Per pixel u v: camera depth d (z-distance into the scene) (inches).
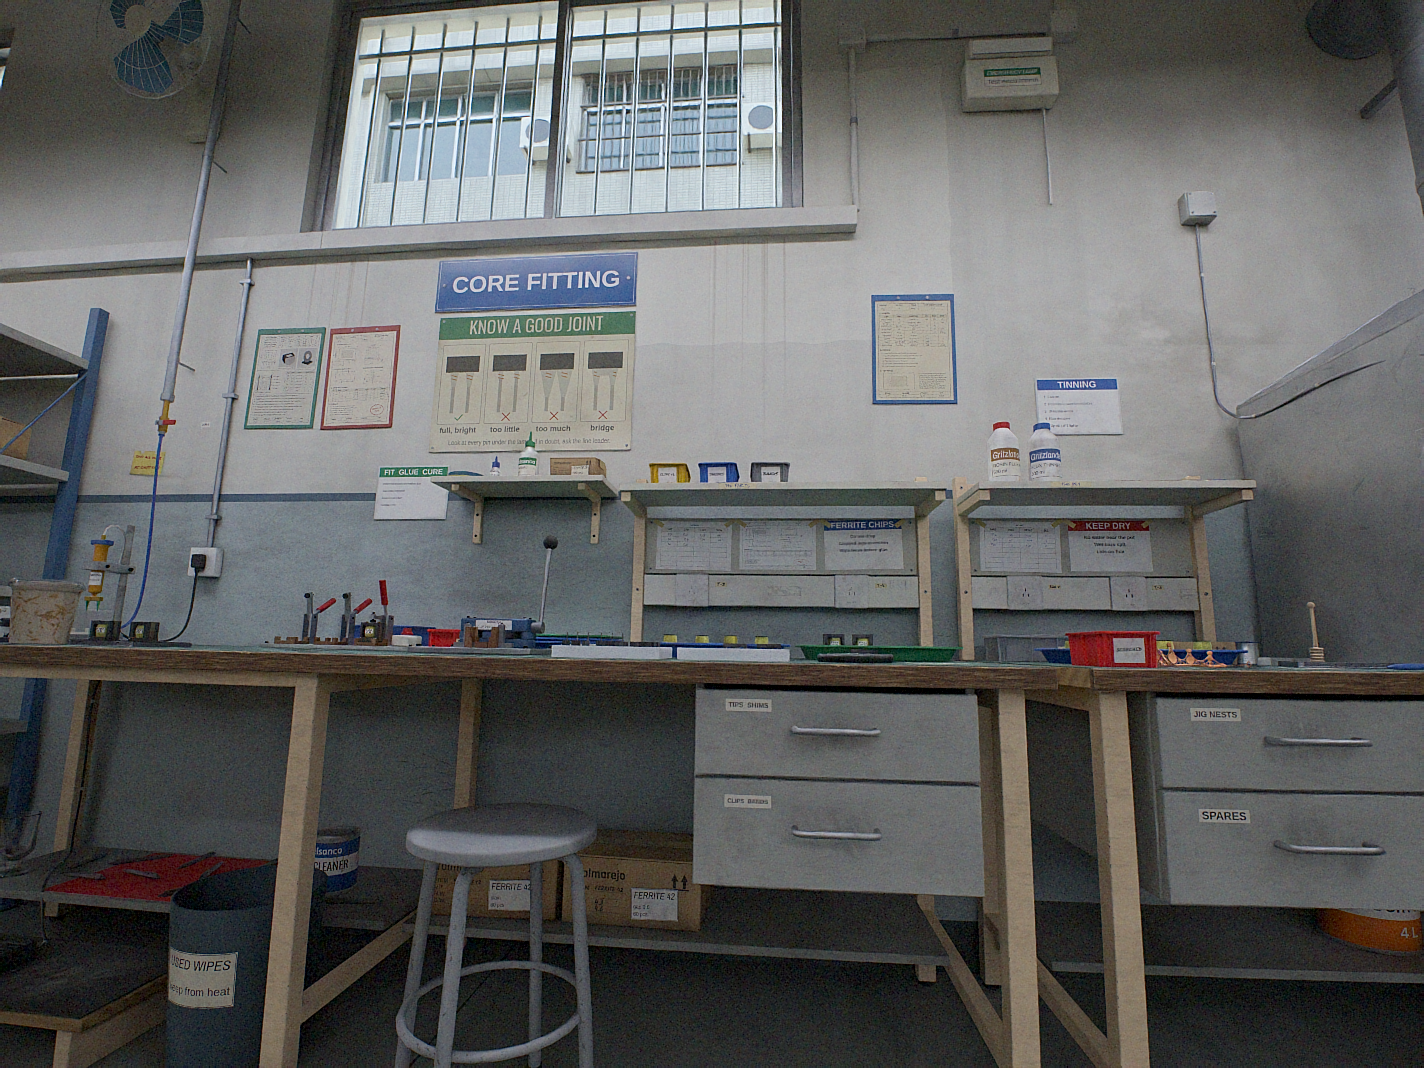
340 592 74.23
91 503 79.13
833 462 71.30
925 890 37.35
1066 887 62.59
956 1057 49.02
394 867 68.82
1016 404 70.44
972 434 70.38
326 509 76.01
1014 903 37.72
